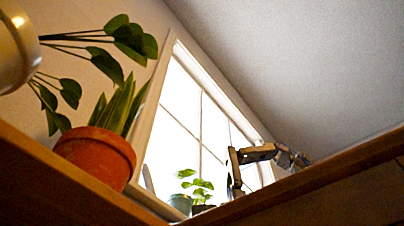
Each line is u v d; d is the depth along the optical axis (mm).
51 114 393
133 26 349
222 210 391
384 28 1907
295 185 343
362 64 2092
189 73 1678
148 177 734
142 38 333
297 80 2187
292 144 2656
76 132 365
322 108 2371
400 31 1921
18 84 326
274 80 2188
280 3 1801
